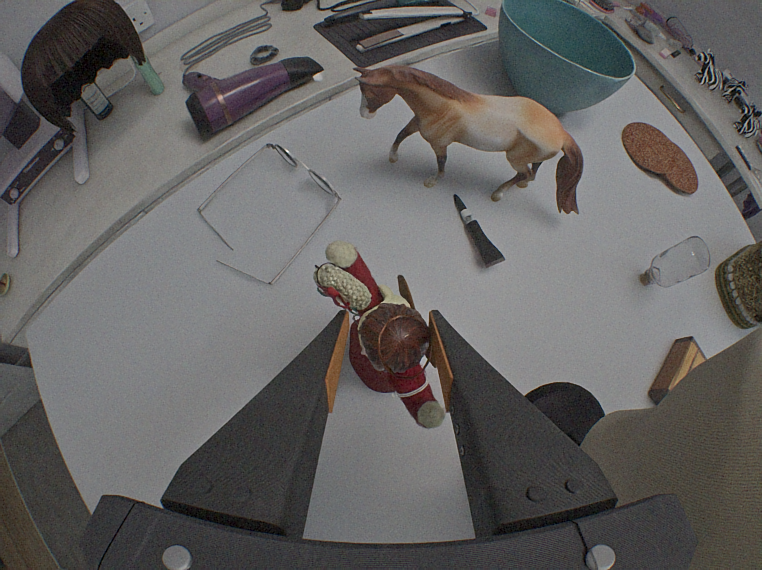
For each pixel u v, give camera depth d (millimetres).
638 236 354
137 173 501
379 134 373
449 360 125
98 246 483
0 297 424
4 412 833
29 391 917
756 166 611
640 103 426
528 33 374
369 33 599
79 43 226
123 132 529
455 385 110
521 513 57
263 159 361
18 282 436
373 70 212
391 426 293
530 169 300
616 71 323
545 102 354
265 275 326
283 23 615
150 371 295
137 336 304
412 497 276
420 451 288
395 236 340
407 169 361
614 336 320
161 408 286
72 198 488
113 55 372
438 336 147
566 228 351
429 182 349
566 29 352
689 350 282
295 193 350
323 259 332
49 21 188
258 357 305
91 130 534
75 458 258
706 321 328
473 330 318
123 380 290
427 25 595
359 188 353
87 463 259
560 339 318
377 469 282
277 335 311
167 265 325
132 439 274
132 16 453
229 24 620
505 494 62
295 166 353
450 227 345
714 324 327
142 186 494
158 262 326
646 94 437
